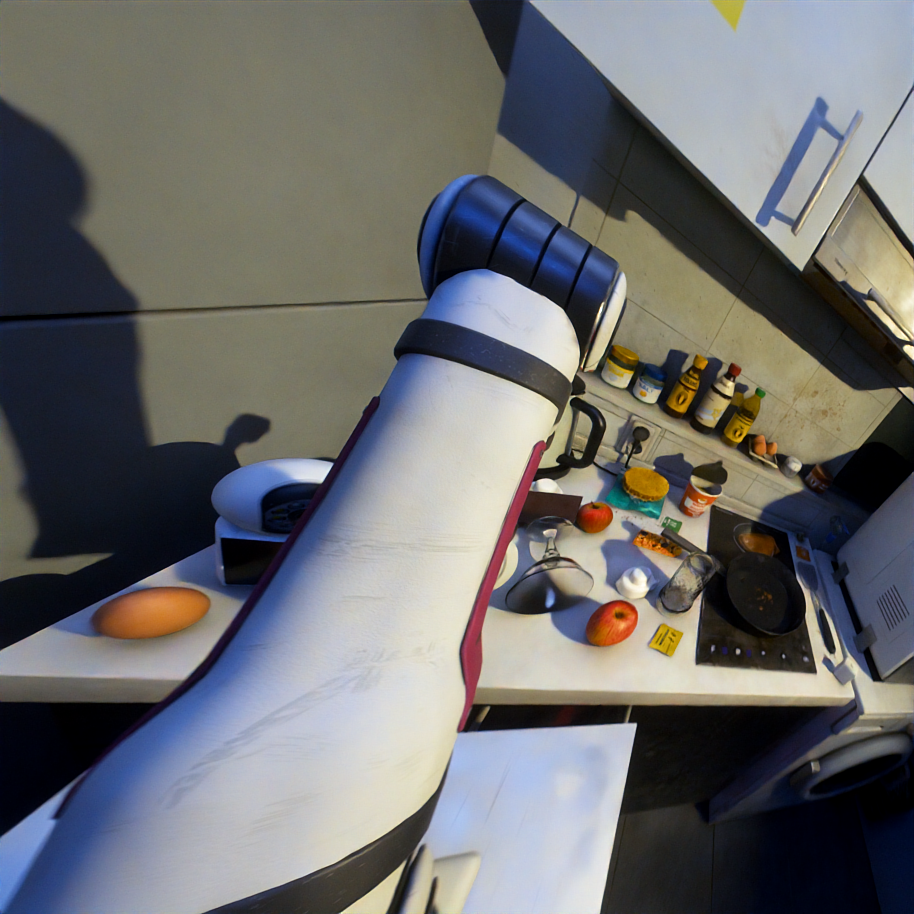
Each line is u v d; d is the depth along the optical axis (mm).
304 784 79
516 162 569
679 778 776
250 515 274
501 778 323
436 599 105
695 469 789
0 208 188
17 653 229
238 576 304
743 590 731
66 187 202
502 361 122
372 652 93
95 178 209
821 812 1233
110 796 67
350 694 88
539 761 347
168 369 279
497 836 296
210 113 236
